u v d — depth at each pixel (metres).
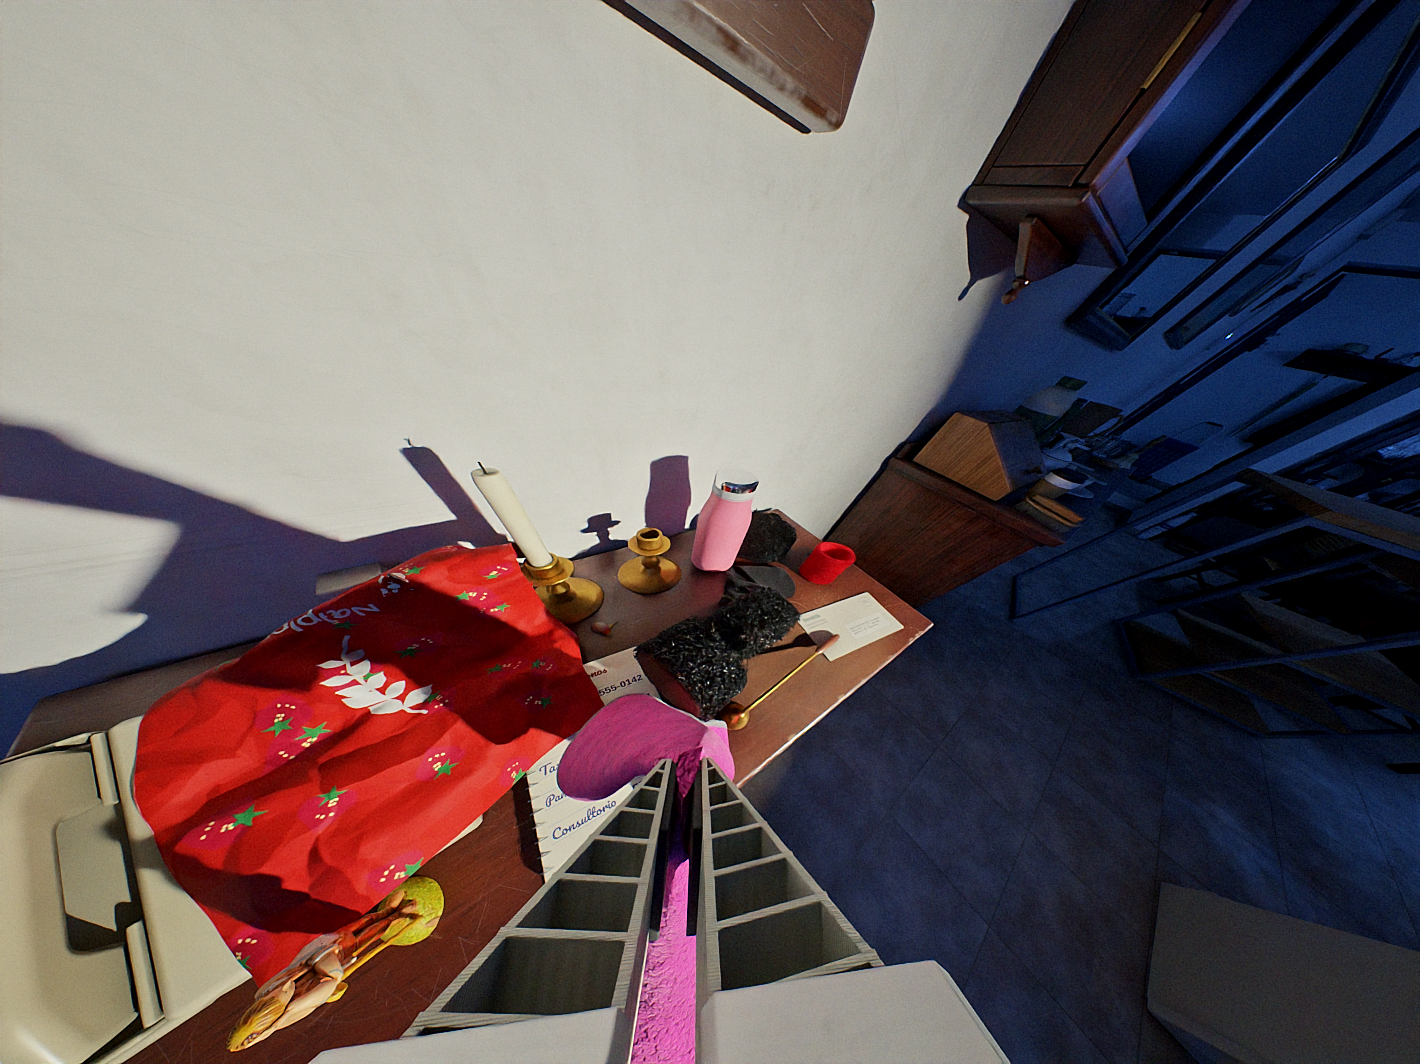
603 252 0.216
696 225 0.230
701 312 0.282
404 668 0.259
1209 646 1.322
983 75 0.245
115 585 0.228
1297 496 0.904
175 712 0.202
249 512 0.233
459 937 0.204
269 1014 0.124
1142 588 2.035
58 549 0.199
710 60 0.175
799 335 0.357
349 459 0.238
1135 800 0.995
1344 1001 0.555
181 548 0.230
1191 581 2.251
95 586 0.223
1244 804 1.055
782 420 0.466
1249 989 0.619
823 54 0.176
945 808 0.876
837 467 0.702
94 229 0.131
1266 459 2.087
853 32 0.175
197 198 0.136
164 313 0.153
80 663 0.257
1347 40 0.407
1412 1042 0.495
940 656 1.283
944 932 0.694
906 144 0.257
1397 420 1.951
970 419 0.648
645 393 0.318
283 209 0.148
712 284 0.268
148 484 0.196
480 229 0.182
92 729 0.242
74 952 0.151
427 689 0.263
